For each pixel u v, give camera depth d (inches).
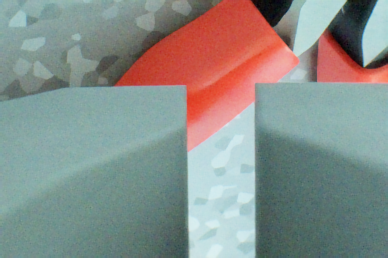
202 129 4.39
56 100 3.15
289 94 3.19
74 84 4.64
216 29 4.46
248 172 5.43
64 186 2.03
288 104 2.96
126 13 4.53
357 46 4.64
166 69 4.41
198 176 5.29
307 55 5.12
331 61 4.85
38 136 2.46
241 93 4.37
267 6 4.47
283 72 4.41
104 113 2.85
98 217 2.19
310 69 5.18
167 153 2.52
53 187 1.99
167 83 4.36
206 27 4.50
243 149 5.31
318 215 2.36
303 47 4.44
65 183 2.03
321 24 4.40
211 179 5.34
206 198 5.41
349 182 2.20
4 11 4.28
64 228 2.05
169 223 2.57
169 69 4.40
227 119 4.42
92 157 2.18
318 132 2.44
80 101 3.12
